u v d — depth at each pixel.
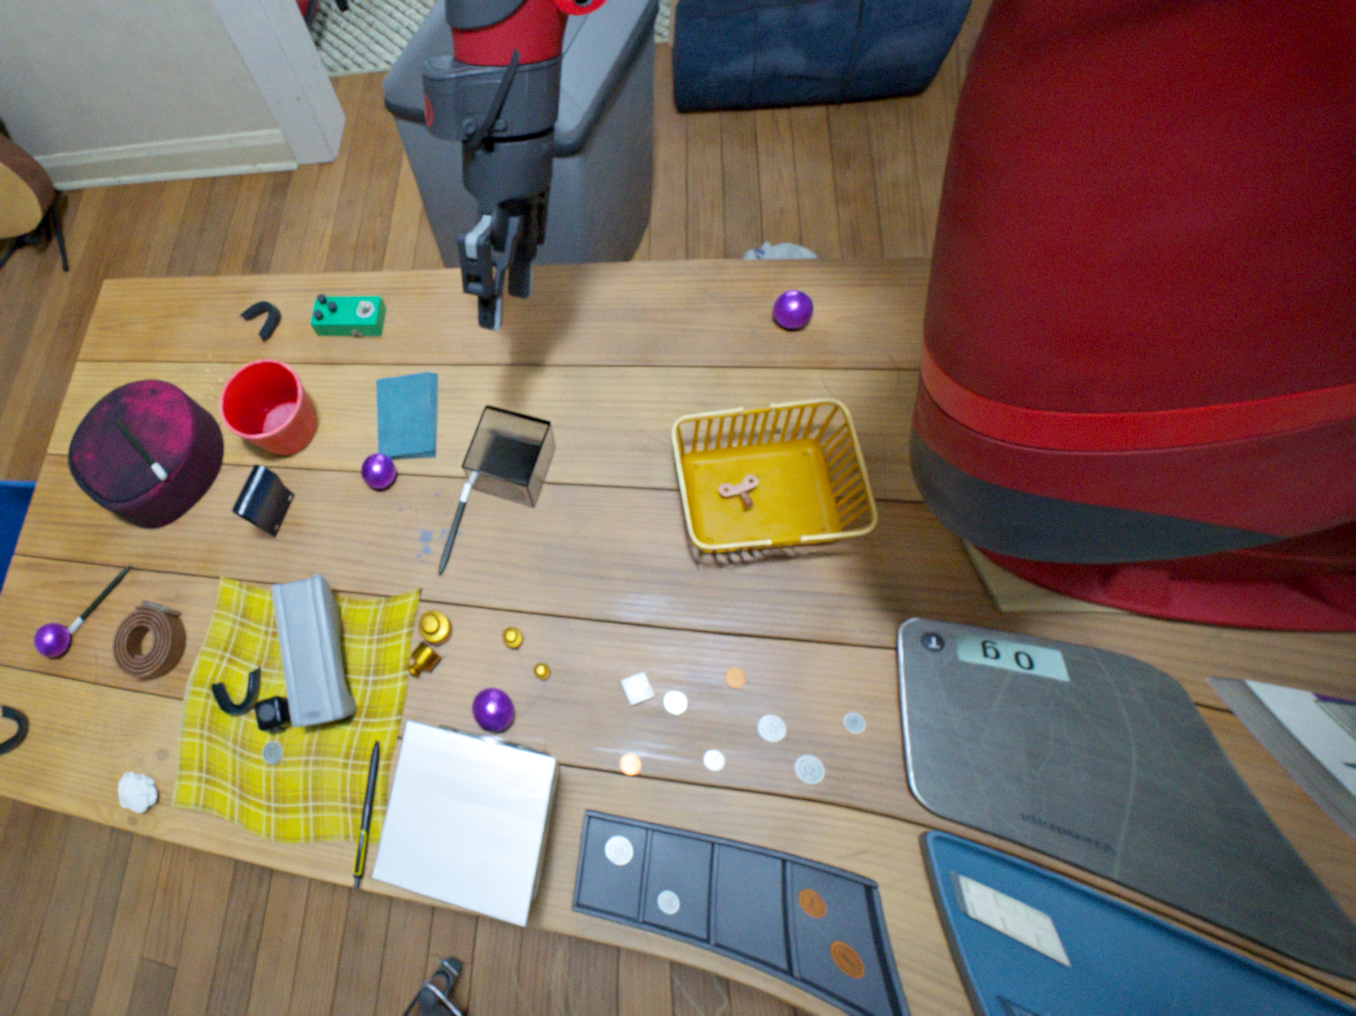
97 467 0.948
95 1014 1.471
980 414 0.359
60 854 1.616
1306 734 0.629
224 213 2.230
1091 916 0.623
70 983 1.506
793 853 0.668
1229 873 0.614
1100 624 0.680
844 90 1.697
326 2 2.479
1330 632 0.665
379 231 2.038
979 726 0.654
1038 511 0.395
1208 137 0.246
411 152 1.438
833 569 0.749
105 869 1.575
